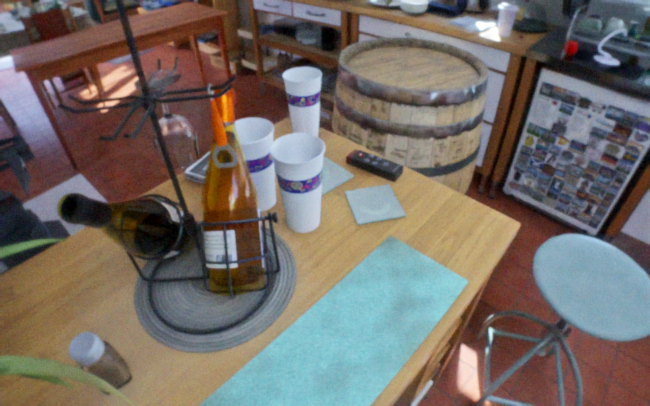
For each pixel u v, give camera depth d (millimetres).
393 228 697
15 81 3795
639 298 819
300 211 648
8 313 547
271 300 575
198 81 3466
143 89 381
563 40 1673
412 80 1350
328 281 607
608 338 752
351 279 605
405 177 814
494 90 1765
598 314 792
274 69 3044
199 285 595
